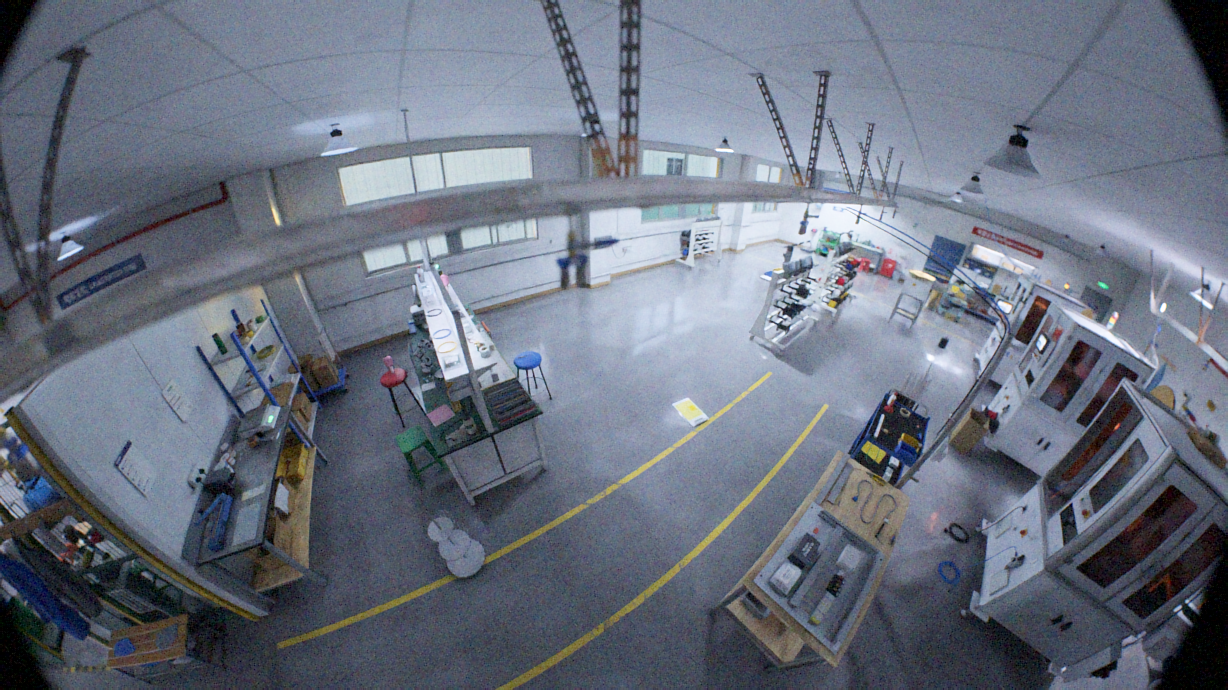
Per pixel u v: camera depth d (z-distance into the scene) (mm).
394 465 2602
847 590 1063
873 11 453
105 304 147
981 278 5628
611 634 1537
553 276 6079
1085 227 1551
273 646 1018
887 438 1884
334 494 2216
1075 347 1330
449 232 434
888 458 2061
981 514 1719
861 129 1857
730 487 2499
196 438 1275
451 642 1408
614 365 4119
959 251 6022
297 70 693
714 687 1208
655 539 2128
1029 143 709
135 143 463
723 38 865
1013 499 1699
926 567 1525
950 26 358
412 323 3477
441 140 3821
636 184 629
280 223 2866
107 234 1290
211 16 236
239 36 359
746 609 1458
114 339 158
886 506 1423
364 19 548
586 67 1316
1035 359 1813
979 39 337
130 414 743
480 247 5041
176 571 702
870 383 3631
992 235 5103
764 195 946
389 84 1166
